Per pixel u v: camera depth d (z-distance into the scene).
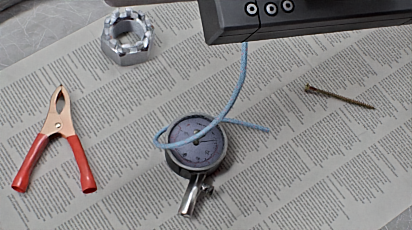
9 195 0.536
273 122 0.584
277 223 0.546
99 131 0.566
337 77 0.609
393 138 0.588
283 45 0.618
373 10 0.289
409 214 0.560
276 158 0.570
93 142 0.561
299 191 0.559
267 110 0.588
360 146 0.582
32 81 0.580
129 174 0.552
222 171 0.560
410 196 0.566
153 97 0.583
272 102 0.592
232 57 0.607
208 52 0.607
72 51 0.595
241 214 0.546
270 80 0.601
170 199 0.546
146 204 0.543
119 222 0.534
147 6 0.622
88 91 0.580
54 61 0.590
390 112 0.598
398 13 0.295
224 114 0.432
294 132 0.582
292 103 0.593
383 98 0.604
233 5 0.270
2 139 0.555
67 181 0.545
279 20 0.275
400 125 0.594
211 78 0.596
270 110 0.588
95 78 0.586
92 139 0.562
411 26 0.639
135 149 0.562
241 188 0.556
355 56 0.620
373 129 0.590
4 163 0.546
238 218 0.545
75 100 0.576
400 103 0.603
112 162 0.555
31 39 0.597
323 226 0.548
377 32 0.633
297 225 0.547
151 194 0.547
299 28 0.287
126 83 0.587
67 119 0.553
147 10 0.620
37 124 0.563
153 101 0.582
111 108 0.576
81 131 0.564
